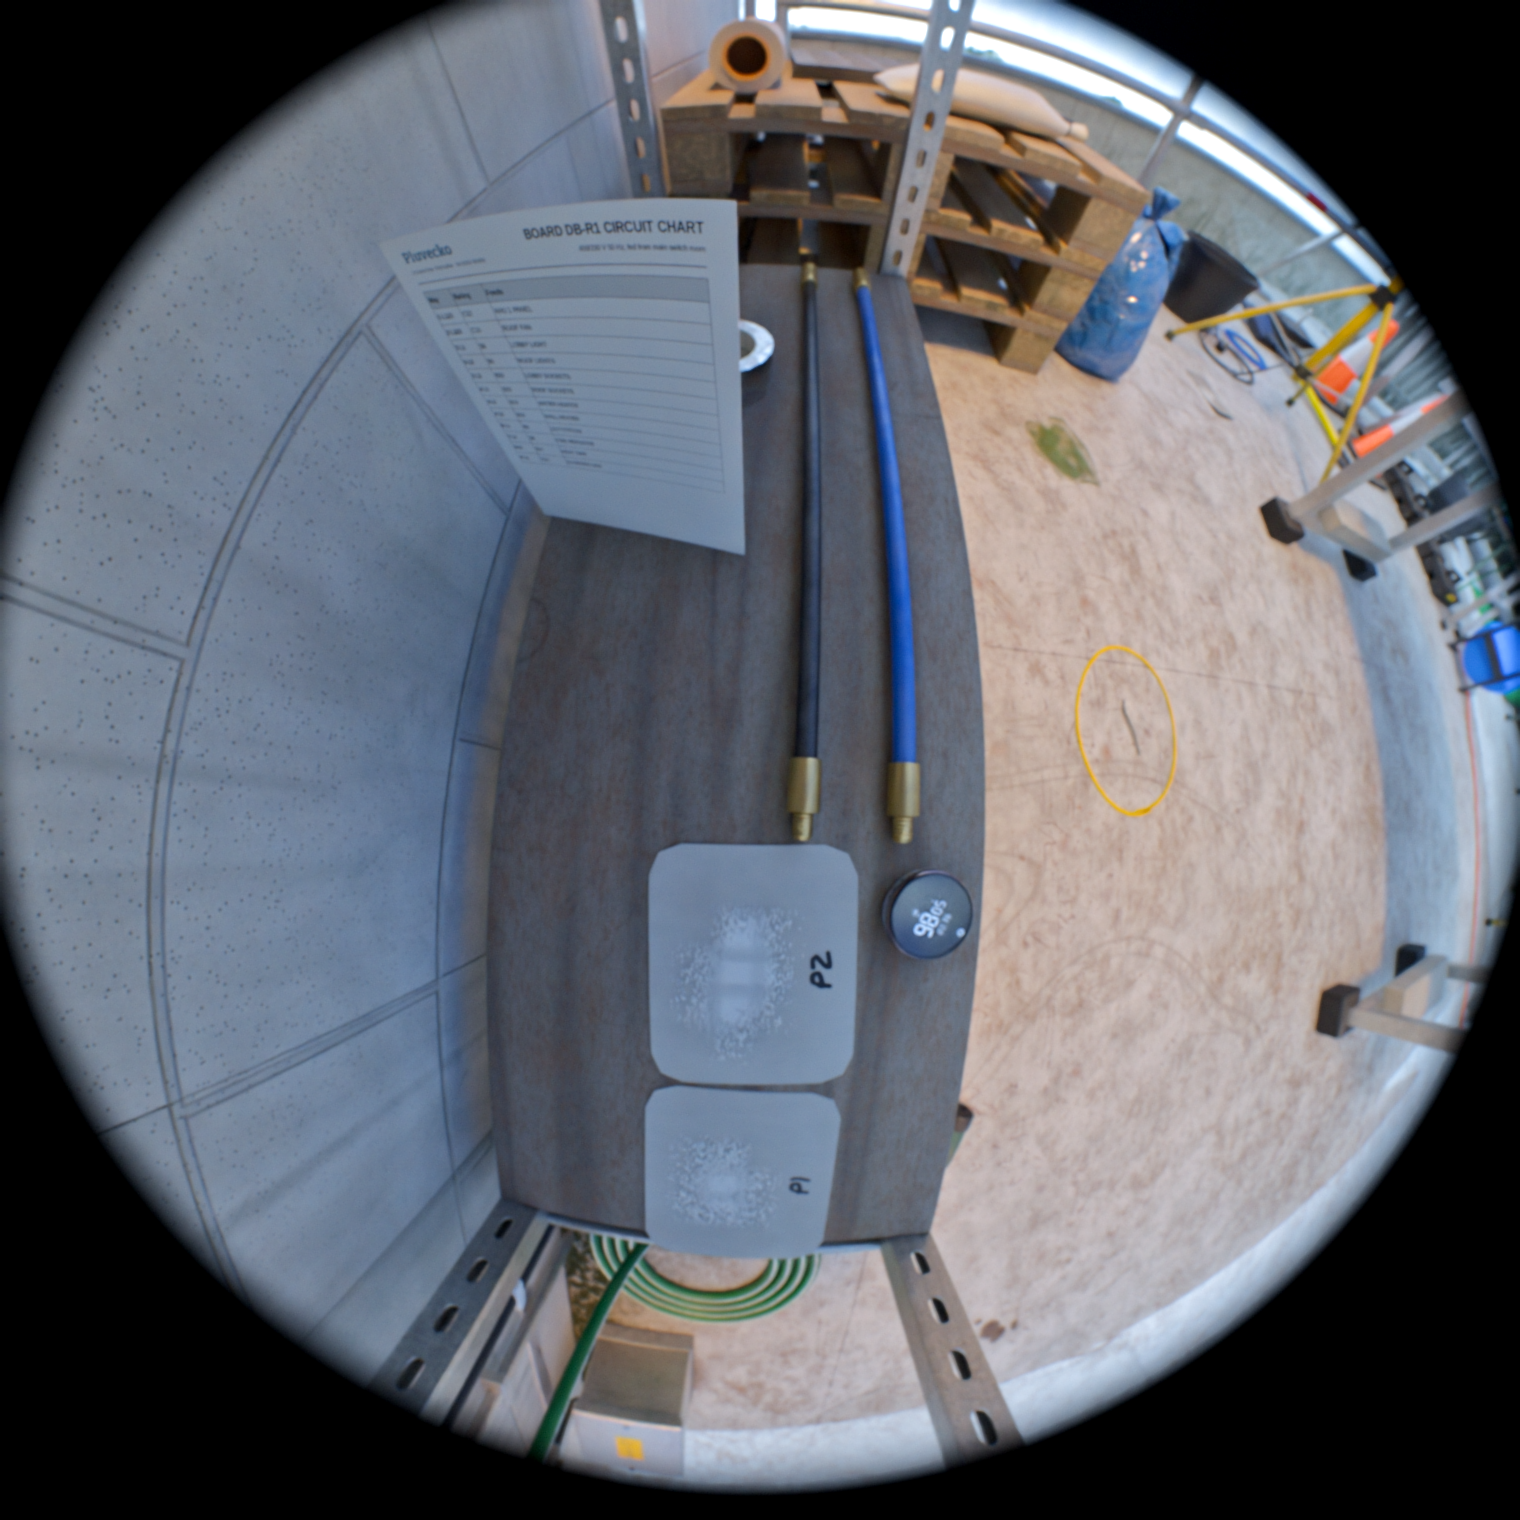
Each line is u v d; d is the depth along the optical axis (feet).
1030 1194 1.343
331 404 0.534
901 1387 0.986
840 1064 0.932
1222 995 1.523
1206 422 2.408
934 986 0.979
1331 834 1.680
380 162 0.368
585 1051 0.942
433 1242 0.627
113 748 0.264
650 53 1.022
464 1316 0.416
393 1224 0.537
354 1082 0.596
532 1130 0.881
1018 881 1.709
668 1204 0.831
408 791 0.904
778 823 1.071
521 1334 0.725
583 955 0.999
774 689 1.141
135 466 0.239
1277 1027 1.435
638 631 1.176
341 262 0.422
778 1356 1.107
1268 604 2.029
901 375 1.406
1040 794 1.788
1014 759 1.823
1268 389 2.680
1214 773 1.792
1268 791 1.760
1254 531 2.164
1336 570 2.139
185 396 0.274
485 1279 0.535
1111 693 1.887
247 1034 0.399
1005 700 1.879
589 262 0.467
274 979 0.482
